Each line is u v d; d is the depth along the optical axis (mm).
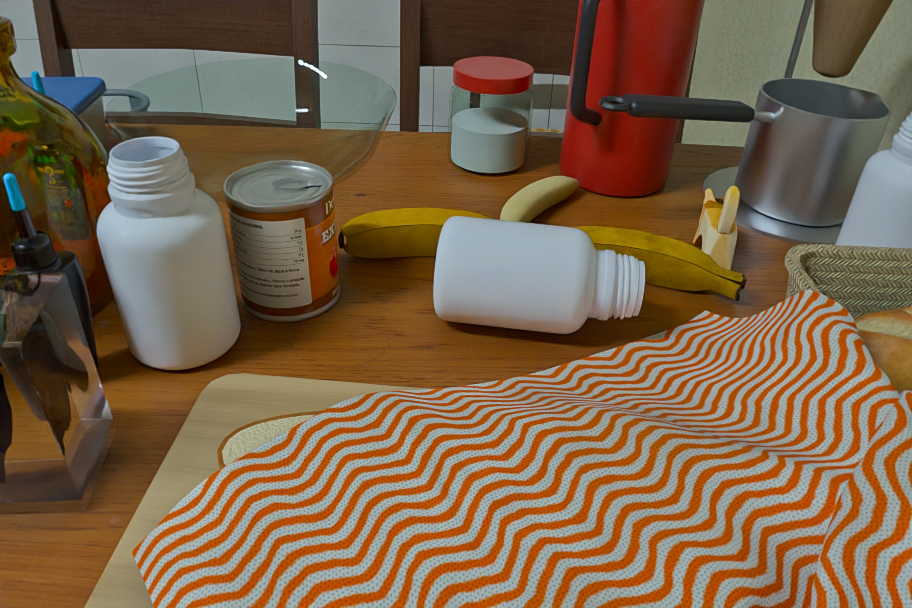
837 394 357
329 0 1641
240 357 462
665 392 438
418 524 309
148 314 416
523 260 453
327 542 298
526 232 465
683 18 591
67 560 330
